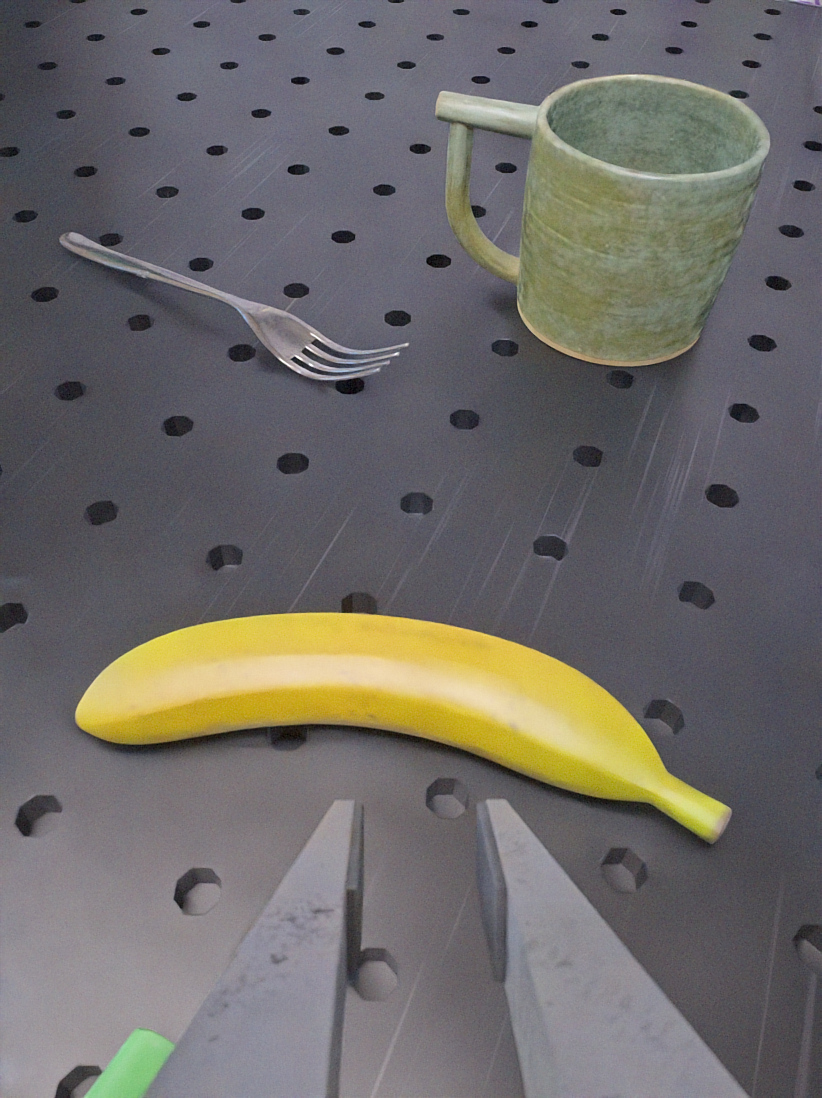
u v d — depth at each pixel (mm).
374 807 252
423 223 454
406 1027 216
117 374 373
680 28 628
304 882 147
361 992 232
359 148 505
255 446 346
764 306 413
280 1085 102
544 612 297
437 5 648
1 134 507
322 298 410
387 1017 218
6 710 270
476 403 365
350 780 257
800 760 264
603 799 255
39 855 242
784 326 403
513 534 319
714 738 268
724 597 303
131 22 616
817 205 473
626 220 329
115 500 326
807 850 247
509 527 322
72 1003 218
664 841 247
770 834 249
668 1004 116
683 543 318
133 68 568
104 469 337
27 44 589
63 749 262
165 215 454
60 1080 208
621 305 356
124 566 307
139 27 611
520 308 400
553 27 625
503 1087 208
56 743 263
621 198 325
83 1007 218
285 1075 103
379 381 373
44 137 506
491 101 356
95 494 328
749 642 291
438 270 427
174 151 498
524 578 307
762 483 338
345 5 644
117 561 308
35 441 346
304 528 319
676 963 227
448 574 307
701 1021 218
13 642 286
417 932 230
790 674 283
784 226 461
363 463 341
